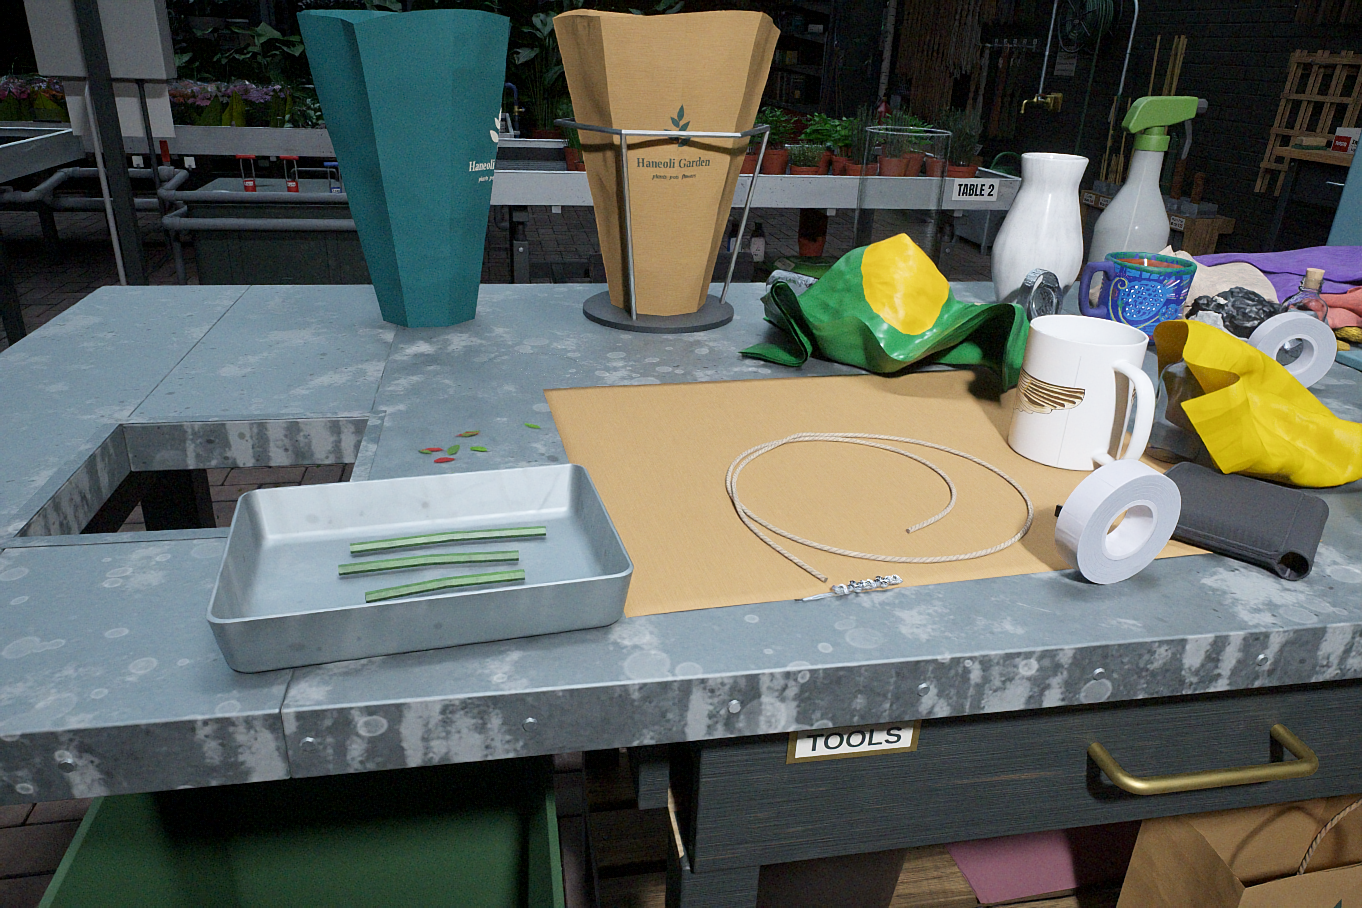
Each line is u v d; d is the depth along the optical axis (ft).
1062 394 2.246
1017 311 2.623
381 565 1.721
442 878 3.731
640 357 2.998
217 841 3.379
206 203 10.421
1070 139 19.191
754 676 1.523
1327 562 1.930
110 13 9.865
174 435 2.379
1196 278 3.428
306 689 1.435
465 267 3.177
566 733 1.500
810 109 32.821
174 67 10.467
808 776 1.812
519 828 3.710
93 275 15.473
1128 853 4.077
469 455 2.252
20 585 1.665
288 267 10.838
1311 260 3.721
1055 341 2.225
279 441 2.434
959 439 2.460
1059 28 18.352
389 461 2.203
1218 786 1.848
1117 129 17.741
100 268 15.927
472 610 1.507
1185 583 1.830
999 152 21.893
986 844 4.092
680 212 3.149
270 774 1.429
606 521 1.740
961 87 23.541
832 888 3.204
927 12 24.185
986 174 11.201
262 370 2.747
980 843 4.096
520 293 3.681
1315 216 13.535
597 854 3.984
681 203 3.134
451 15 2.712
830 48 31.977
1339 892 2.925
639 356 3.007
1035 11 20.246
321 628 1.444
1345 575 1.883
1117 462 1.755
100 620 1.578
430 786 3.561
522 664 1.513
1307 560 1.821
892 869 3.267
